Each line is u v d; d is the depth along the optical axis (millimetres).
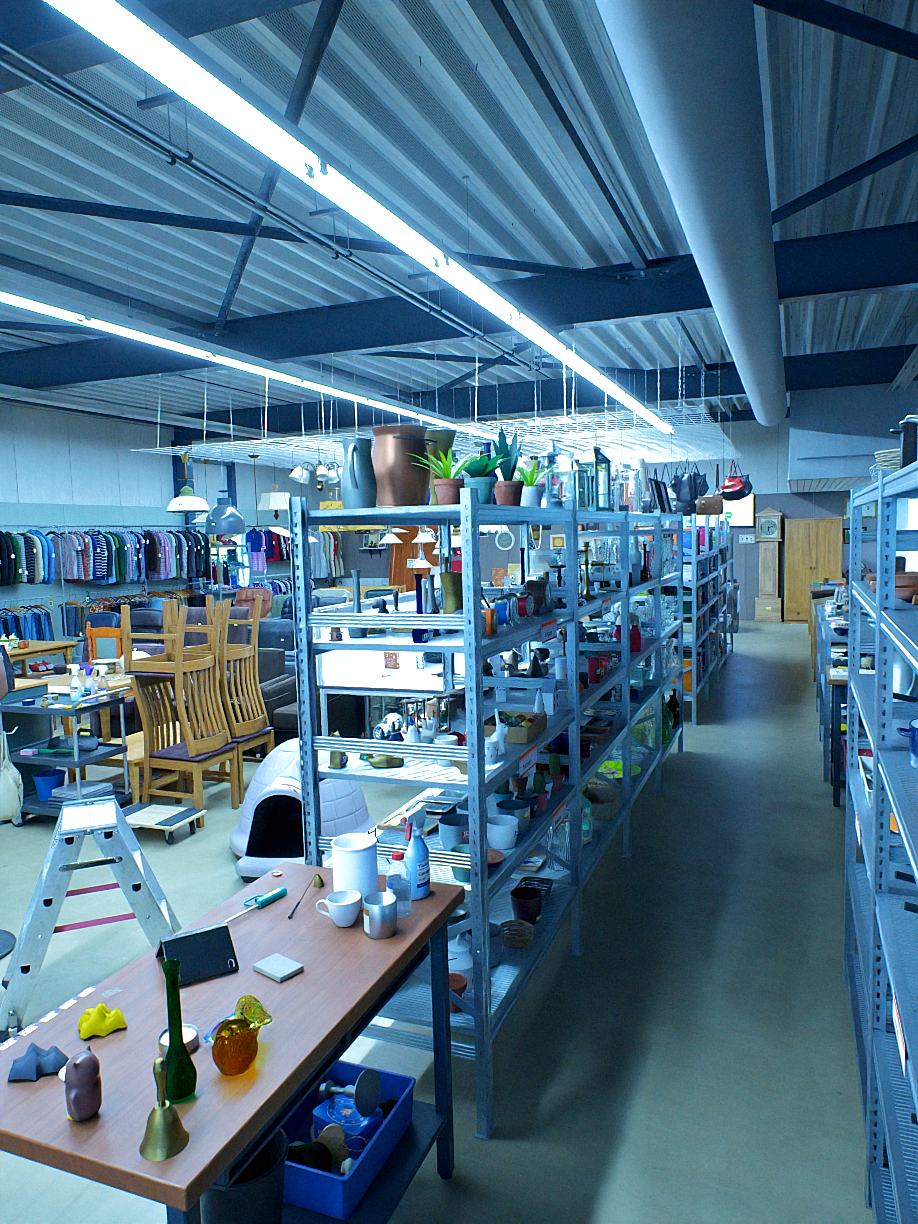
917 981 1800
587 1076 2901
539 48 4221
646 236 6965
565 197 6093
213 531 8799
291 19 3869
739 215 3780
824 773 6159
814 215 6227
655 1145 2567
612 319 7298
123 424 14131
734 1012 3259
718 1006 3303
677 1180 2427
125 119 3493
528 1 3851
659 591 5805
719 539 10643
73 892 3595
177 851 5120
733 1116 2684
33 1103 1529
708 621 9050
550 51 4246
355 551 19954
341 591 14178
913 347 10901
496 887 2700
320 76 4176
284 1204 2121
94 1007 1841
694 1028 3162
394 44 4158
